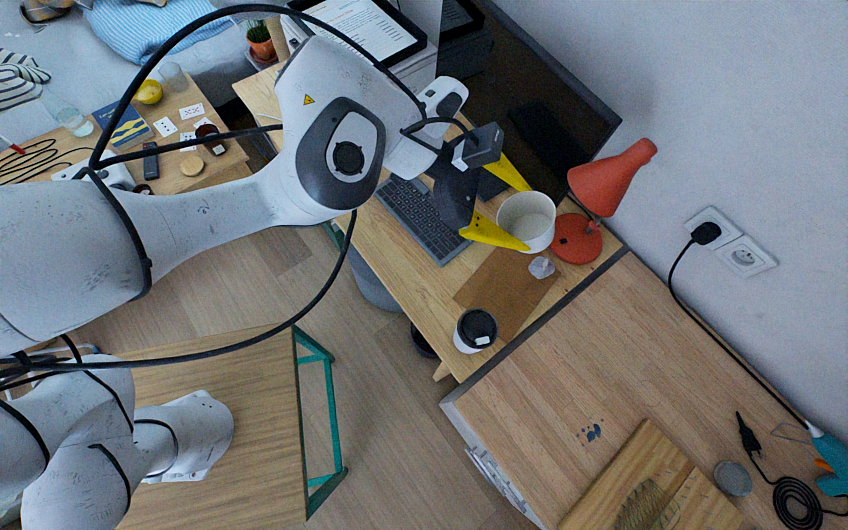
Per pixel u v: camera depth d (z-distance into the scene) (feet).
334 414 4.420
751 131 2.057
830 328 2.306
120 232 0.885
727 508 2.454
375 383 4.987
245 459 2.688
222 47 5.214
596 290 3.067
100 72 4.921
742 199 2.295
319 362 5.054
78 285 0.808
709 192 2.435
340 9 3.461
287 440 2.749
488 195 3.316
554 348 2.863
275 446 2.730
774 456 2.647
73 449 1.584
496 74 2.656
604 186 2.097
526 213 2.068
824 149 1.852
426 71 3.479
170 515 2.537
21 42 5.095
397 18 3.447
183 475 2.538
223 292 5.359
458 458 4.693
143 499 2.564
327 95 1.184
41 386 1.608
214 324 5.177
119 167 4.170
